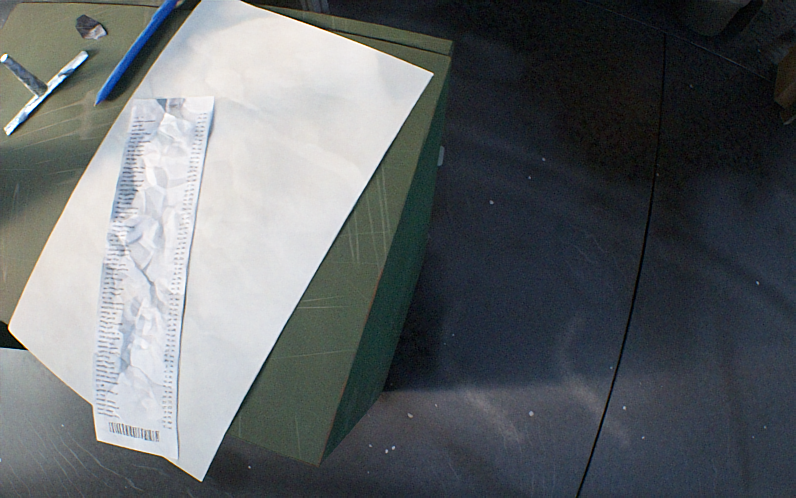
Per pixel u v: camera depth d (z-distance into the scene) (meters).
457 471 1.169
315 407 0.351
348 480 1.171
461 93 1.390
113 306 0.370
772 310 1.219
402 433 1.195
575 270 1.270
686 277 1.254
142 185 0.392
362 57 0.412
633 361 1.211
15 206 0.396
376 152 0.391
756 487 1.101
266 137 0.397
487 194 1.322
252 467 1.183
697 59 1.409
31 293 0.375
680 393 1.185
